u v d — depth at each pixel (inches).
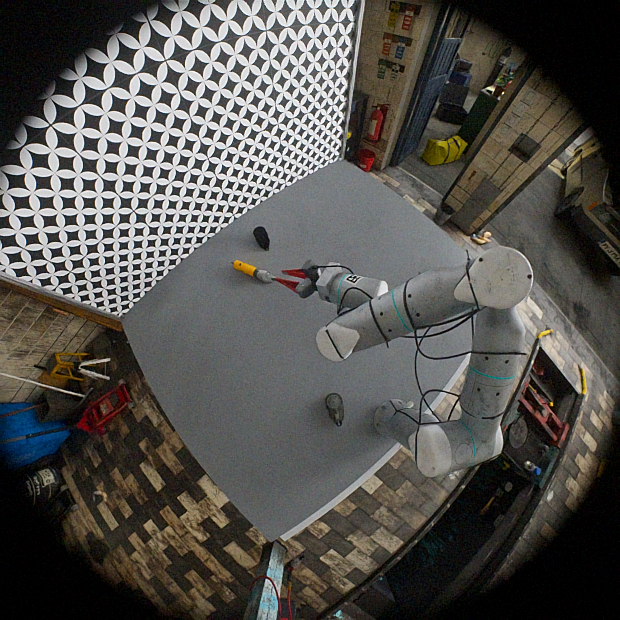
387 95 55.43
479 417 12.48
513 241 75.77
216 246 38.34
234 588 38.24
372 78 53.17
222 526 46.04
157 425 56.46
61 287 20.72
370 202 40.83
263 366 31.40
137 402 58.71
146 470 51.19
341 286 22.67
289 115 27.81
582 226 61.67
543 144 32.85
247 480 25.86
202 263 37.29
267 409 29.40
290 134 31.45
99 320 56.03
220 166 28.22
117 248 24.96
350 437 27.77
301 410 29.27
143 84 12.82
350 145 74.94
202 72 15.37
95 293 26.37
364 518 46.53
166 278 36.67
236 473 26.21
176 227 31.19
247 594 37.58
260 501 24.73
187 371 31.25
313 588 38.47
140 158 18.69
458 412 55.37
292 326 33.19
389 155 82.58
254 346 32.36
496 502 54.25
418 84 50.08
